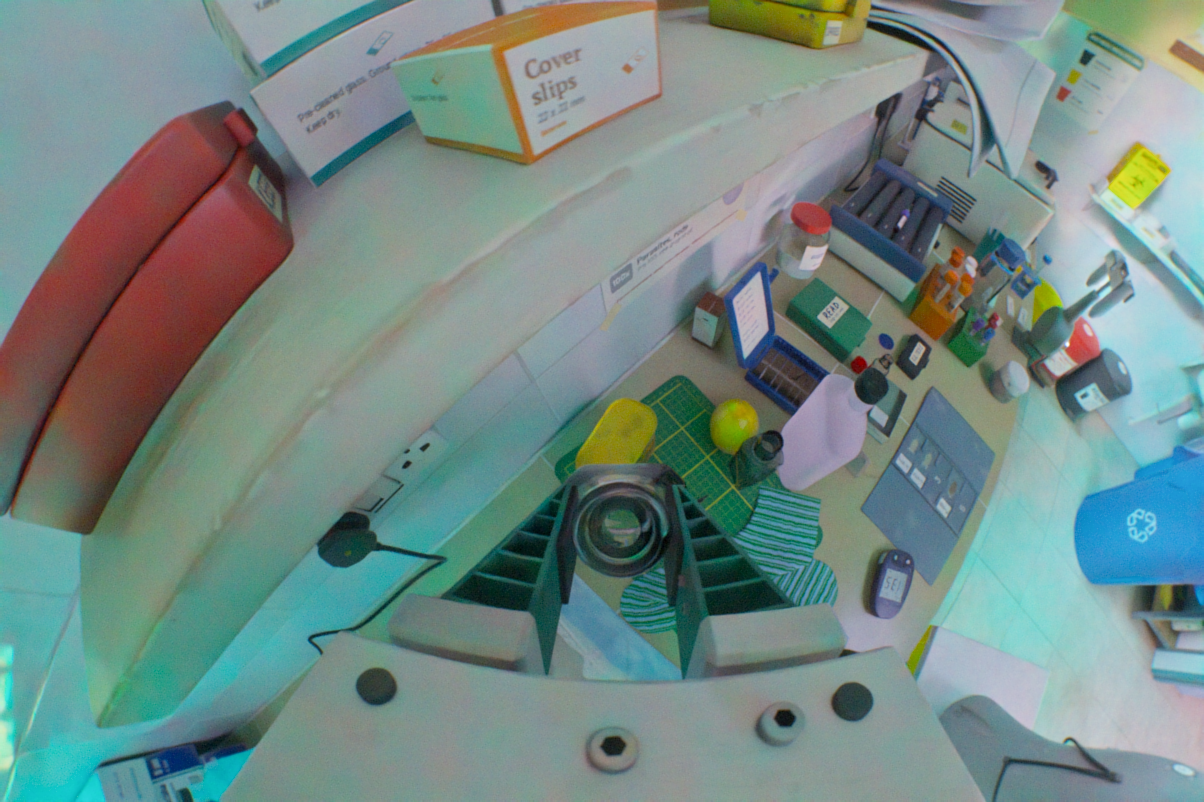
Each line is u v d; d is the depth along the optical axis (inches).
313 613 13.44
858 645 13.18
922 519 14.81
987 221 18.77
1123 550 20.88
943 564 13.55
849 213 19.01
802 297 19.85
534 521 4.02
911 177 20.52
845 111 2.96
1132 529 19.94
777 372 19.47
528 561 3.26
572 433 19.89
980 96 3.59
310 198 2.44
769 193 18.29
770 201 19.11
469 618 2.30
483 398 13.52
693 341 21.11
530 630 2.30
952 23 3.42
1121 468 32.50
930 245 19.23
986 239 18.14
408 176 2.11
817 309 19.39
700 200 2.44
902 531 14.89
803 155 17.81
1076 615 26.57
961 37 3.48
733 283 22.49
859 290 21.14
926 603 13.08
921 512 14.96
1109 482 32.81
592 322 15.29
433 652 2.10
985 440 15.60
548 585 3.16
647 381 20.49
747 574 3.10
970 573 37.31
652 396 20.00
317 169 2.37
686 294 19.75
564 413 19.06
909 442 16.65
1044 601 30.39
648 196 2.05
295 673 15.42
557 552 3.61
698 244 16.73
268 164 2.52
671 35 3.18
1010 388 14.84
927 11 3.54
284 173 3.20
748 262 22.91
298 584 11.46
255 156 2.10
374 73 2.05
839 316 19.01
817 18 2.42
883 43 3.41
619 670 14.61
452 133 2.00
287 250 1.98
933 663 14.78
